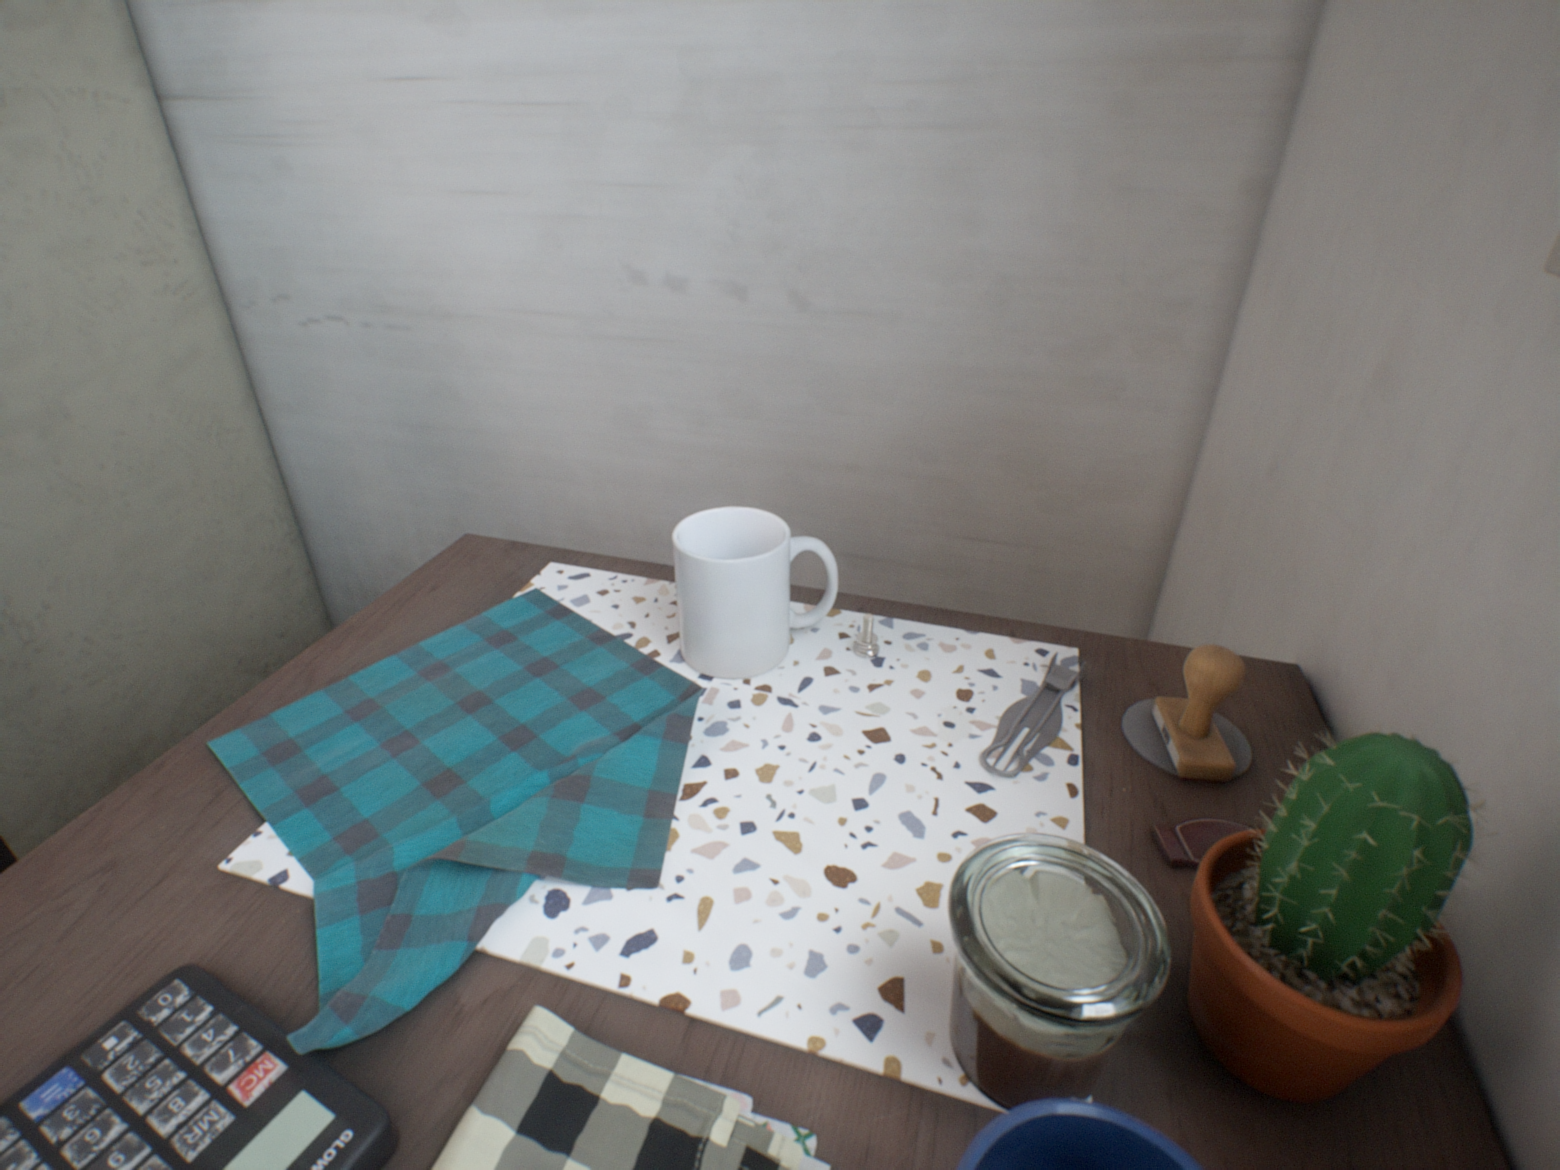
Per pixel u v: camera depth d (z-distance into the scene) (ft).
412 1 3.357
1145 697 1.791
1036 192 3.028
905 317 3.390
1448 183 1.576
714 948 1.253
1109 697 1.791
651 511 4.253
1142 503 3.474
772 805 1.507
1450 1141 1.022
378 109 3.627
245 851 1.413
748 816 1.484
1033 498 3.606
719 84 3.168
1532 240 1.279
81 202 3.662
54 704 3.864
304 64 3.627
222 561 4.611
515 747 1.636
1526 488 1.204
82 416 3.799
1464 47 1.590
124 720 4.201
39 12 3.401
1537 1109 0.997
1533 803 1.089
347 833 1.442
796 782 1.558
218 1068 1.044
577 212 3.588
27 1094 1.033
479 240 3.793
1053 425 3.426
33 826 3.850
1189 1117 1.049
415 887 1.334
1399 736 0.909
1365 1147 1.017
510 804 1.476
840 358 3.557
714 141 3.276
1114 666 1.889
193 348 4.266
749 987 1.197
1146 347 3.173
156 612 4.283
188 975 1.176
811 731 1.684
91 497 3.890
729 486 4.039
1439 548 1.417
